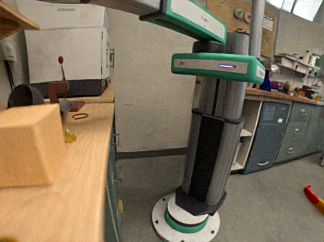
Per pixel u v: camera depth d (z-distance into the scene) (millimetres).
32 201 172
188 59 570
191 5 384
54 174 225
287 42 1723
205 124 853
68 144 346
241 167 1487
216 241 854
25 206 161
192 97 1681
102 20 716
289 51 1787
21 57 711
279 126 1409
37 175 193
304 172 1574
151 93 1549
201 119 861
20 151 172
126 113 1559
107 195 531
